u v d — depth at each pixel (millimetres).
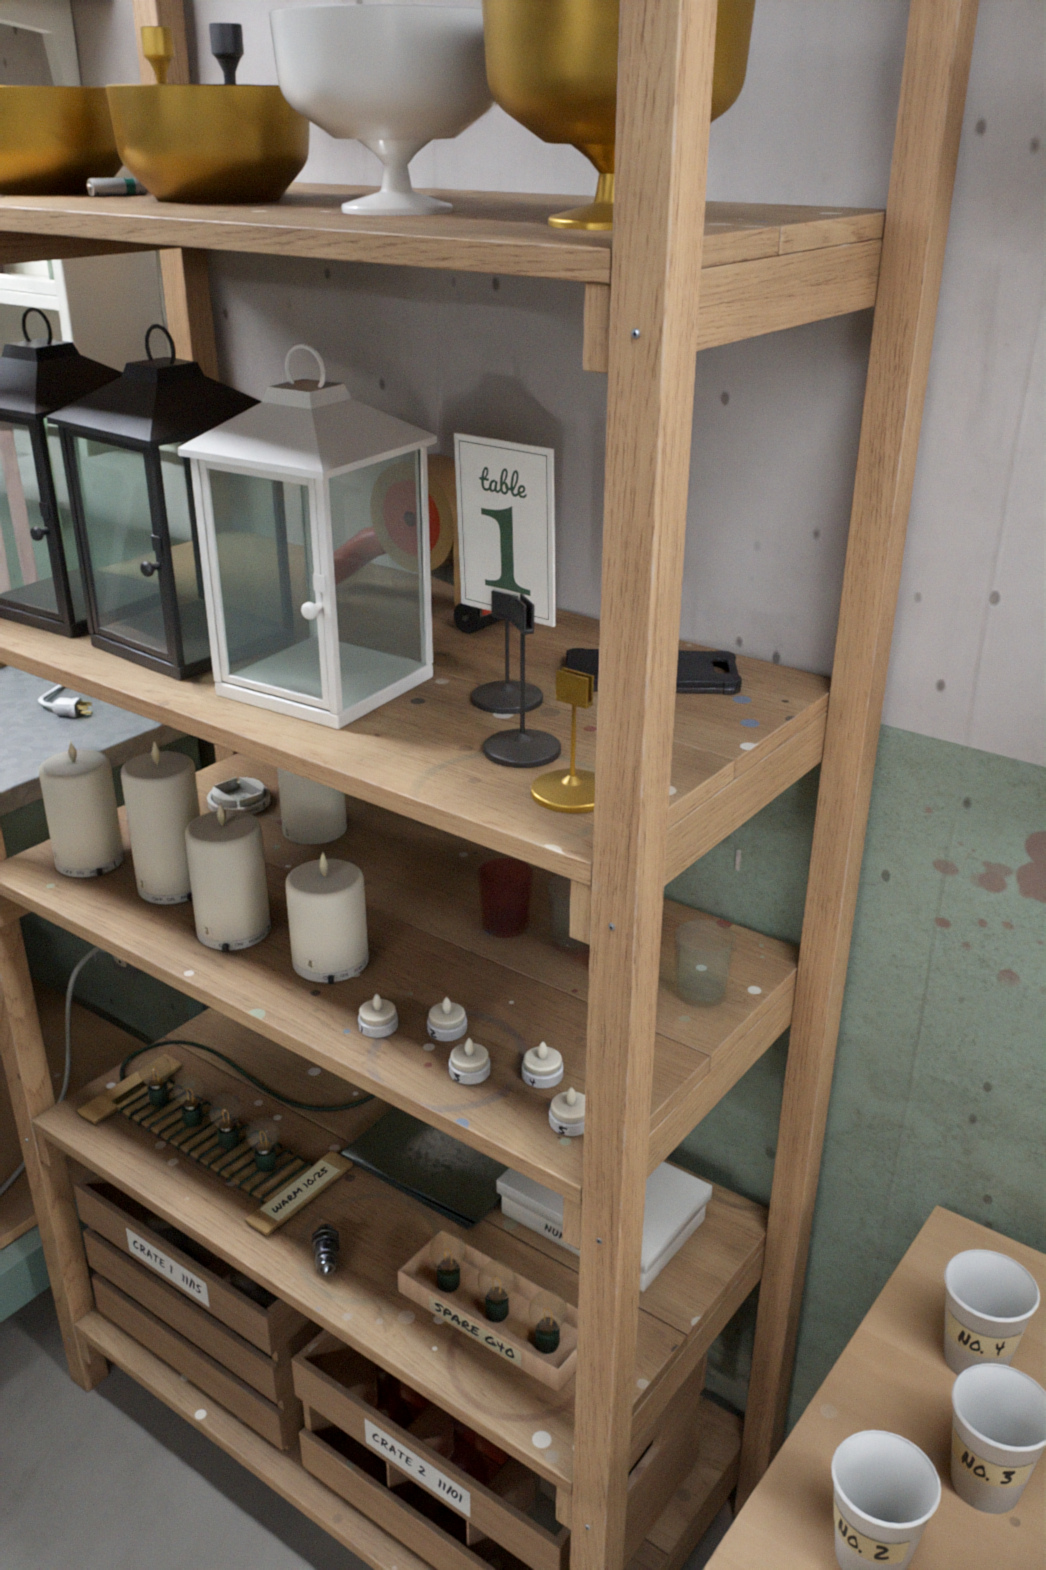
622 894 921
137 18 1409
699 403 1234
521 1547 1380
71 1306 1816
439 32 892
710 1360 1718
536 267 783
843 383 1145
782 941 1402
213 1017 1854
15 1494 1753
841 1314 1547
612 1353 1117
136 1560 1674
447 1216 1518
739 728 1133
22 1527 1713
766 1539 1055
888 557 1123
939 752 1215
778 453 1205
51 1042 2251
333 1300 1414
